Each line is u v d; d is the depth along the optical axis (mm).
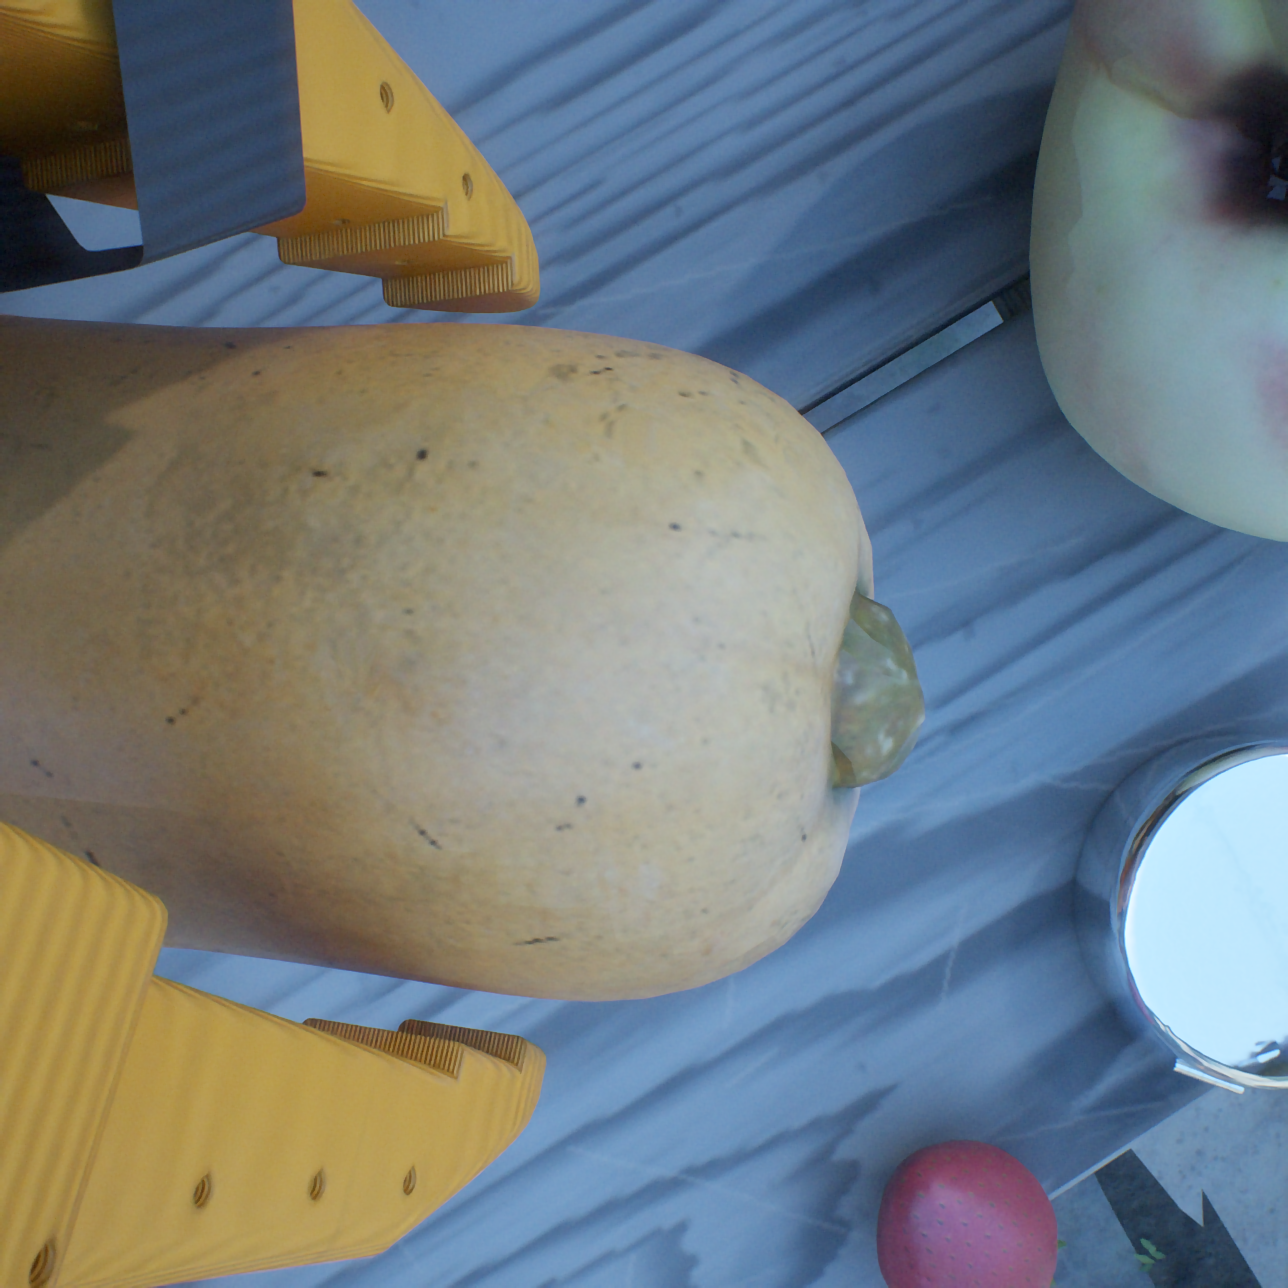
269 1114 74
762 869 88
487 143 185
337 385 88
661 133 187
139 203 64
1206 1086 195
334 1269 186
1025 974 193
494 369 87
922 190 190
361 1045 82
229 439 87
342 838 85
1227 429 141
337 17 79
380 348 91
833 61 189
